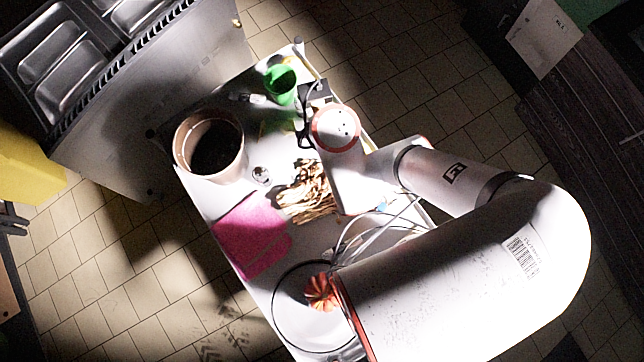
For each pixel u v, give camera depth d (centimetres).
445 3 210.6
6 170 132.7
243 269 83.8
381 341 20.8
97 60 118.2
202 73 129.9
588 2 112.1
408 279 22.8
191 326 162.2
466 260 22.7
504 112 191.5
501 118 190.5
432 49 200.9
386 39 202.0
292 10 207.1
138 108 112.7
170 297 165.5
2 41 106.3
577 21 121.9
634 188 124.1
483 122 189.7
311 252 85.6
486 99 193.3
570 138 151.1
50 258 168.0
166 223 174.7
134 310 163.0
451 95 193.4
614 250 151.3
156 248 171.4
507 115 191.1
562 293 22.0
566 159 160.9
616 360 155.4
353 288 23.4
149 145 132.2
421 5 209.5
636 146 114.4
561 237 22.5
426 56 199.5
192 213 176.2
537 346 159.1
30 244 169.6
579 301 164.5
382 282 23.1
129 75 98.6
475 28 195.1
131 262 169.3
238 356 159.1
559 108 148.5
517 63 179.8
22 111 191.7
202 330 161.8
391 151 62.9
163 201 177.5
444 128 188.4
